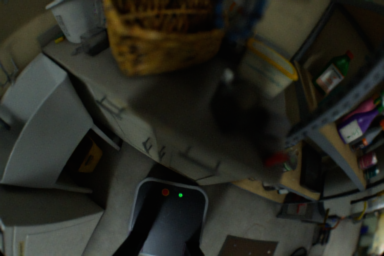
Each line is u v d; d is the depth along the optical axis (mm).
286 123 264
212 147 258
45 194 297
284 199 969
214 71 377
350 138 238
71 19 232
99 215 643
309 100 305
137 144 834
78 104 410
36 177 237
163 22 253
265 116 265
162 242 566
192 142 262
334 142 250
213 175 547
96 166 903
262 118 275
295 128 310
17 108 253
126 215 782
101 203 770
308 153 704
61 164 400
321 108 221
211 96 322
